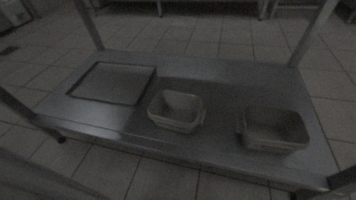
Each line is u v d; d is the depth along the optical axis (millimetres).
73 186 284
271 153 525
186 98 618
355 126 823
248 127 594
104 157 805
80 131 640
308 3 1964
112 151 825
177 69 873
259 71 813
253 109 553
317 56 1248
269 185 670
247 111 563
